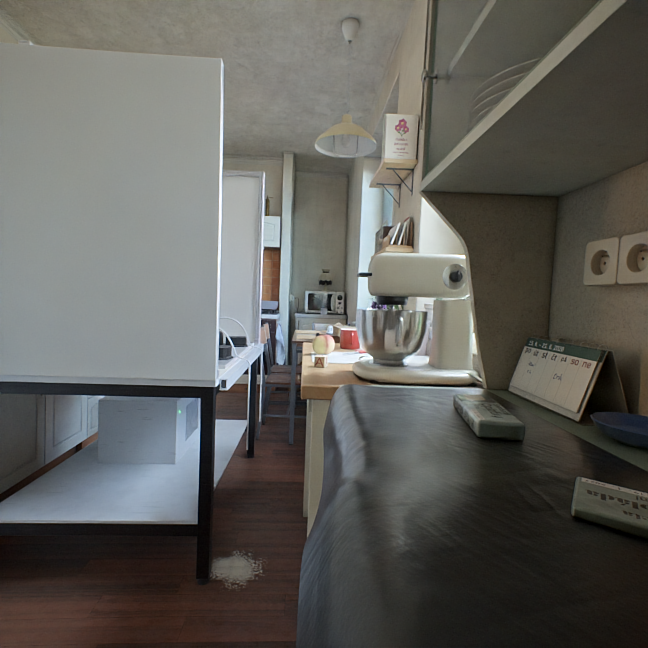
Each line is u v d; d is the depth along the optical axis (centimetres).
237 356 186.5
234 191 261.7
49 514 151.1
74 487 171.7
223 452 213.7
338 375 116.0
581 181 73.5
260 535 181.9
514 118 49.6
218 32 260.8
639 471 45.5
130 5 241.1
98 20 255.8
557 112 47.8
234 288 265.4
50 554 165.6
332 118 375.3
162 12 245.4
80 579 152.0
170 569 158.2
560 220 82.8
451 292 110.6
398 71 253.2
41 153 138.5
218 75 138.3
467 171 69.6
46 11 250.8
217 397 420.4
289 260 472.5
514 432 52.9
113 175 139.4
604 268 67.2
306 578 32.4
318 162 496.7
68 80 137.3
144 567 159.0
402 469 42.9
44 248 140.3
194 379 144.2
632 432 51.5
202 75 138.2
